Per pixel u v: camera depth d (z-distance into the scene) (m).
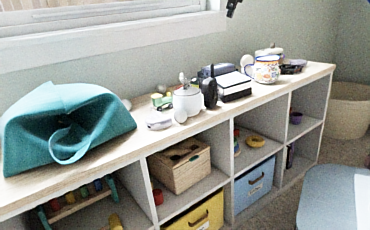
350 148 1.530
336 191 0.827
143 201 0.747
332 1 1.641
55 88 0.633
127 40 0.886
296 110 1.335
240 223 1.075
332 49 1.847
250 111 1.165
